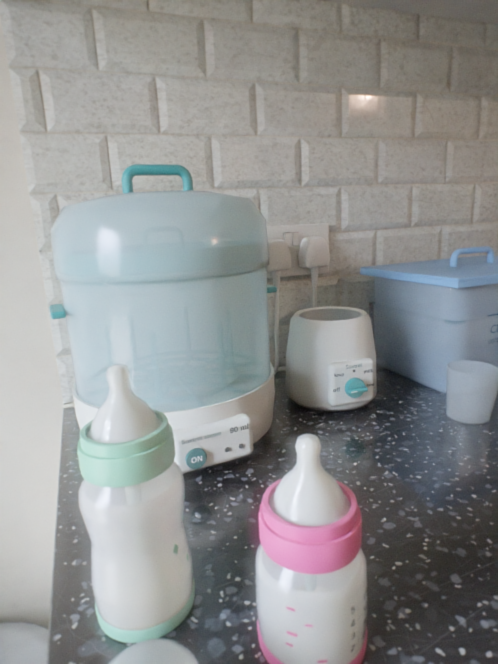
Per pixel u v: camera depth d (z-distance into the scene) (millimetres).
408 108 781
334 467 480
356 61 729
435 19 763
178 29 627
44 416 683
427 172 824
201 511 417
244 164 701
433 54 776
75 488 465
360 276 824
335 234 788
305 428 573
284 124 710
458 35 785
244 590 325
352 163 766
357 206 787
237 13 650
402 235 834
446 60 787
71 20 580
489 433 535
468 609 300
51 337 663
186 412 448
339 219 784
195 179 680
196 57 643
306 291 788
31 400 671
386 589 319
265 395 512
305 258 737
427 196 835
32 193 611
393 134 784
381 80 755
